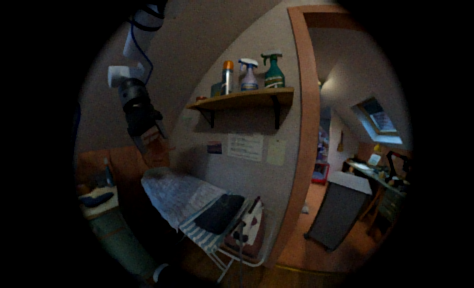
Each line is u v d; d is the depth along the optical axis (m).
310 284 0.330
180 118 0.813
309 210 1.348
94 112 0.227
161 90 0.503
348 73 0.859
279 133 0.459
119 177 0.523
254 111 0.501
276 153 0.476
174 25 0.233
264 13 0.344
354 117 1.433
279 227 0.511
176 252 0.643
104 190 0.324
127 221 0.364
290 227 0.464
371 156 1.165
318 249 0.660
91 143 0.288
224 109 0.575
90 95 0.163
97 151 0.354
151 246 0.498
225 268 0.581
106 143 0.403
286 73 0.396
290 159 0.450
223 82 0.422
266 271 0.548
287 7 0.274
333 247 0.550
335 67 0.995
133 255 0.274
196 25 0.289
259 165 0.527
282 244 0.497
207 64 0.557
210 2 0.203
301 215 1.271
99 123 0.287
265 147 0.500
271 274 0.512
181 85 0.579
